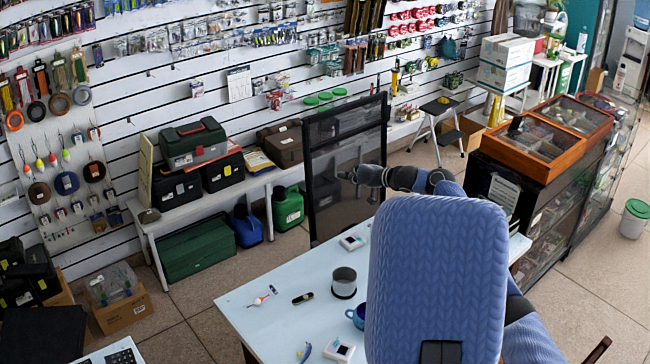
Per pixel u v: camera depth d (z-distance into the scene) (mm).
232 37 2518
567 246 2814
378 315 340
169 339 2325
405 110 3619
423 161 3897
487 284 332
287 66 2864
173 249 2651
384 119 2172
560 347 2316
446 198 351
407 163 3864
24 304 1869
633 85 5051
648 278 2720
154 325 2394
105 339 2271
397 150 4034
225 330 2407
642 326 2376
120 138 2342
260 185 2744
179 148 2321
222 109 2690
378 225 358
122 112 2274
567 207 2493
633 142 4355
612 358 2209
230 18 2404
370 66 3350
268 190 2805
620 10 5133
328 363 1438
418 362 324
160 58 2288
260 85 2762
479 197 2022
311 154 1963
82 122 2124
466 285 330
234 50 2565
